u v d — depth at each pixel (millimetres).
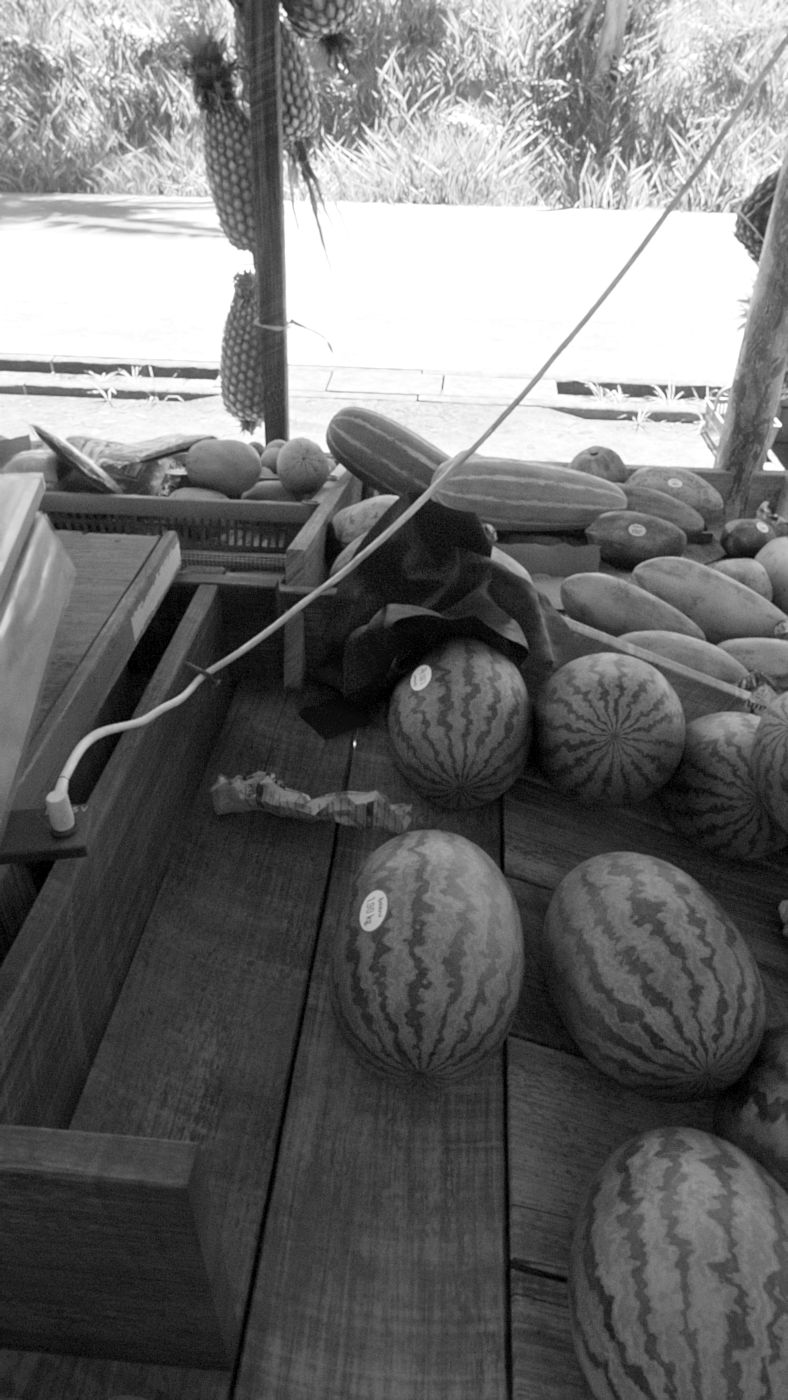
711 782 827
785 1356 424
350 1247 561
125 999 701
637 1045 588
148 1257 426
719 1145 531
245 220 1726
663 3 11259
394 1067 579
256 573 1378
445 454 1582
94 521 1394
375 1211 578
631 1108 673
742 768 815
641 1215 483
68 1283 451
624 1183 512
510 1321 540
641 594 1148
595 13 10242
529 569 1380
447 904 606
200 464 1429
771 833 815
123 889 700
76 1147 395
